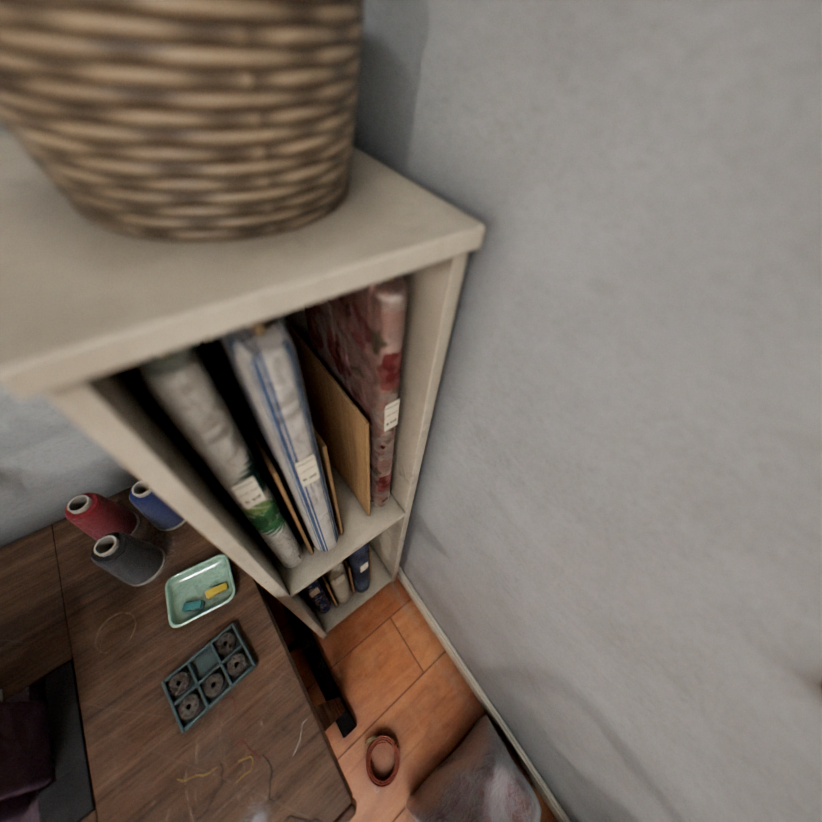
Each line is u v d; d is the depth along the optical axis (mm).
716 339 210
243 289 200
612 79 197
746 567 255
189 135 179
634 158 205
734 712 321
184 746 454
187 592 558
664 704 397
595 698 519
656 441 269
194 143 182
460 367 433
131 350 177
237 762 449
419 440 528
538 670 645
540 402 349
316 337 547
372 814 928
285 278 211
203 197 205
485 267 331
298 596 818
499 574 601
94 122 169
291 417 335
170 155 184
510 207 283
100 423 203
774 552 236
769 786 326
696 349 221
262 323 280
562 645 530
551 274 279
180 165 189
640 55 184
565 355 302
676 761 425
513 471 437
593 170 224
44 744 435
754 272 185
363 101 367
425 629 1202
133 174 190
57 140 179
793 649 253
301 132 206
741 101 163
